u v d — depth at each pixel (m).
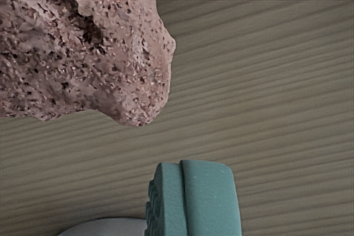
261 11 0.190
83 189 0.257
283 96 0.211
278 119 0.219
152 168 0.244
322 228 0.256
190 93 0.216
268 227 0.260
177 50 0.204
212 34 0.198
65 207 0.267
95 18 0.154
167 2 0.192
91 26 0.159
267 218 0.256
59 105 0.171
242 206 0.253
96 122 0.230
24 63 0.164
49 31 0.155
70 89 0.165
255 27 0.194
